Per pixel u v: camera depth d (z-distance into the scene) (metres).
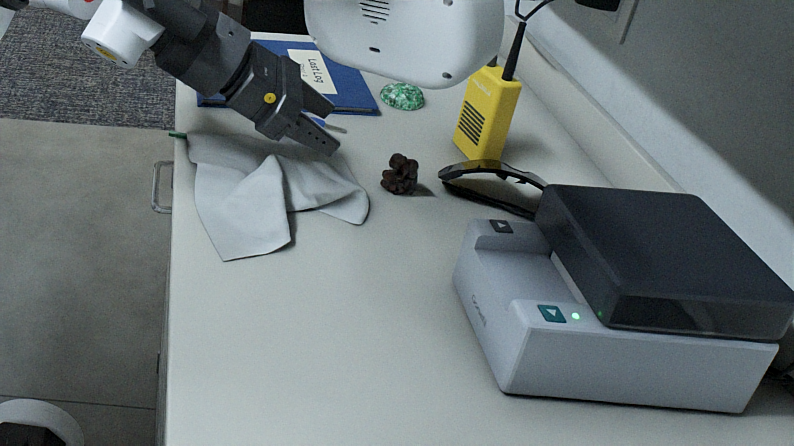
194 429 0.540
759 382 0.551
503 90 0.811
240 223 0.745
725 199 0.690
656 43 0.802
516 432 0.549
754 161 0.660
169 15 0.709
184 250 0.711
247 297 0.660
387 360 0.604
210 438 0.534
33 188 2.223
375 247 0.727
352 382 0.583
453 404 0.569
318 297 0.663
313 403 0.564
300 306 0.653
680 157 0.753
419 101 0.973
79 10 0.823
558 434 0.549
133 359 1.676
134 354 1.689
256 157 0.842
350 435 0.541
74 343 1.710
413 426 0.550
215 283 0.674
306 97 0.819
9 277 1.889
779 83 0.639
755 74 0.665
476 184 0.829
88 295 1.845
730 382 0.552
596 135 0.874
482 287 0.617
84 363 1.661
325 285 0.677
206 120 0.926
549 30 1.027
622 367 0.553
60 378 1.622
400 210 0.781
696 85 0.738
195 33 0.712
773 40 0.648
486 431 0.549
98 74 2.887
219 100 0.950
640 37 0.829
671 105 0.772
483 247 0.637
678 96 0.762
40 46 3.085
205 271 0.687
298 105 0.737
